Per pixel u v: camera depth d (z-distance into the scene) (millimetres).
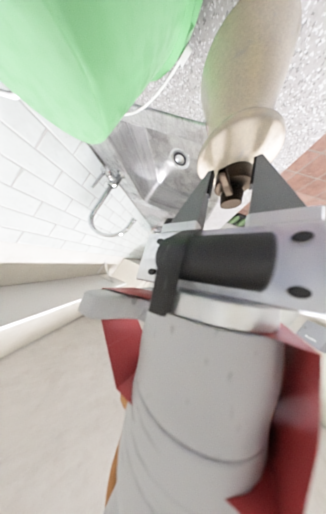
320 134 178
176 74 177
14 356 707
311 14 110
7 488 384
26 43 87
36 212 401
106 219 684
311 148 723
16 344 712
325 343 1380
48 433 508
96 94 102
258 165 81
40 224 431
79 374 748
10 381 606
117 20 85
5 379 606
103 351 955
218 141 89
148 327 60
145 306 77
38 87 116
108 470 481
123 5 83
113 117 128
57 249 554
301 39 122
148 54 114
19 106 262
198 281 59
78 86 101
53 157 354
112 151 390
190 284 64
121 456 51
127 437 51
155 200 700
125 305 73
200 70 165
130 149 424
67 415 574
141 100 226
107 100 111
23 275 499
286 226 50
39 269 541
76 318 1170
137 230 1081
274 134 82
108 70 97
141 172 535
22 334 702
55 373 707
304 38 121
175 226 92
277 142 87
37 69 101
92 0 74
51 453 468
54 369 723
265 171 77
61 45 81
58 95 115
